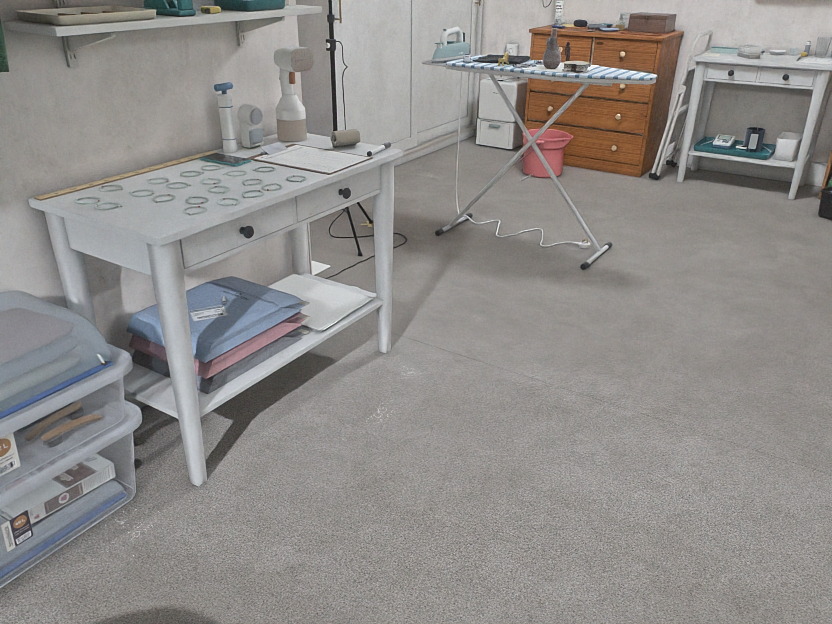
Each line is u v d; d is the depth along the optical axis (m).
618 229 3.950
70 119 1.963
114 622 1.643
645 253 3.642
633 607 1.691
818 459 2.188
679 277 3.380
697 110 4.560
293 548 1.842
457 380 2.559
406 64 4.863
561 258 3.575
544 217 4.117
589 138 4.934
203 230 1.831
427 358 2.694
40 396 1.669
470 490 2.043
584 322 2.966
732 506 1.999
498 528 1.911
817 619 1.672
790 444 2.252
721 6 4.631
